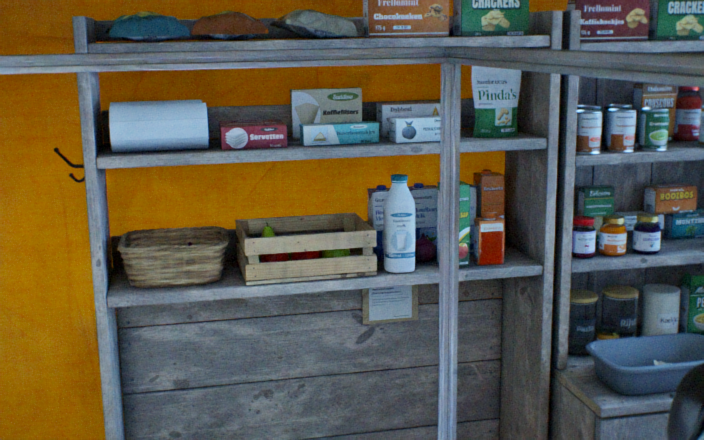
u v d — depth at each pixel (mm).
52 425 2487
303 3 2388
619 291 2503
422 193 2378
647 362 2382
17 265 2378
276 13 2378
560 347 2371
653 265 2383
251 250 2154
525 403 2492
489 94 2245
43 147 2329
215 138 2356
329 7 2406
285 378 2529
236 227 2359
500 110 2250
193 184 2424
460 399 2658
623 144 2310
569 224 2302
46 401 2471
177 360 2451
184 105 2093
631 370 2160
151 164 2054
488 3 2185
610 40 2283
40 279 2398
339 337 2536
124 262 2143
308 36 2125
